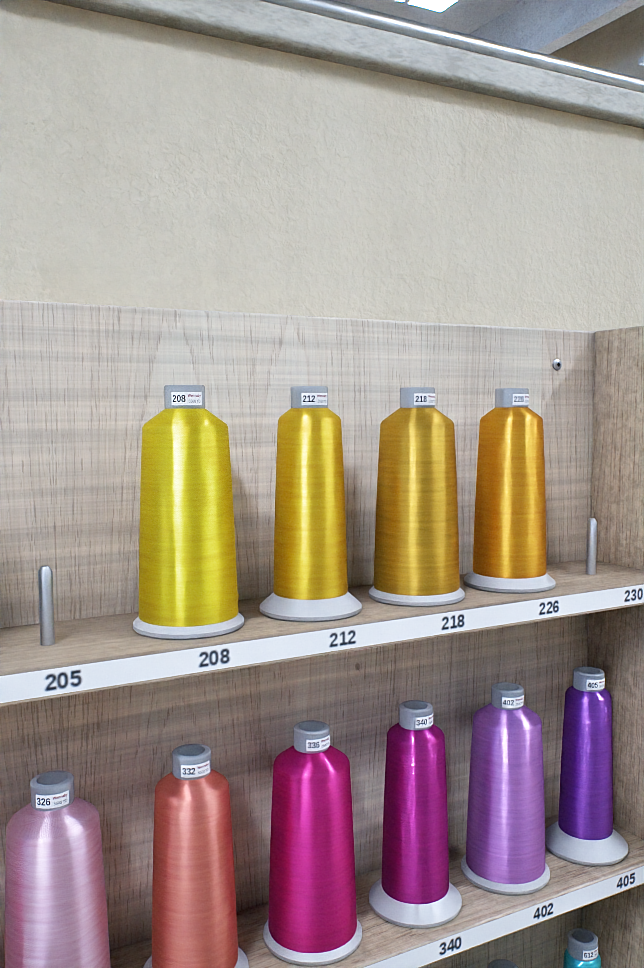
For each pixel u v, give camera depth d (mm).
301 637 516
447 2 2944
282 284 617
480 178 693
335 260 636
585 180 746
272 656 508
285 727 624
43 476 530
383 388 642
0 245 525
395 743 603
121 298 563
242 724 607
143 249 567
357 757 656
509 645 720
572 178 739
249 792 614
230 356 583
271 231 610
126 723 567
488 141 694
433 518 575
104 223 554
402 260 663
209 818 518
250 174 599
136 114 559
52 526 535
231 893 534
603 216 759
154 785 579
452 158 678
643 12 4306
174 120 571
